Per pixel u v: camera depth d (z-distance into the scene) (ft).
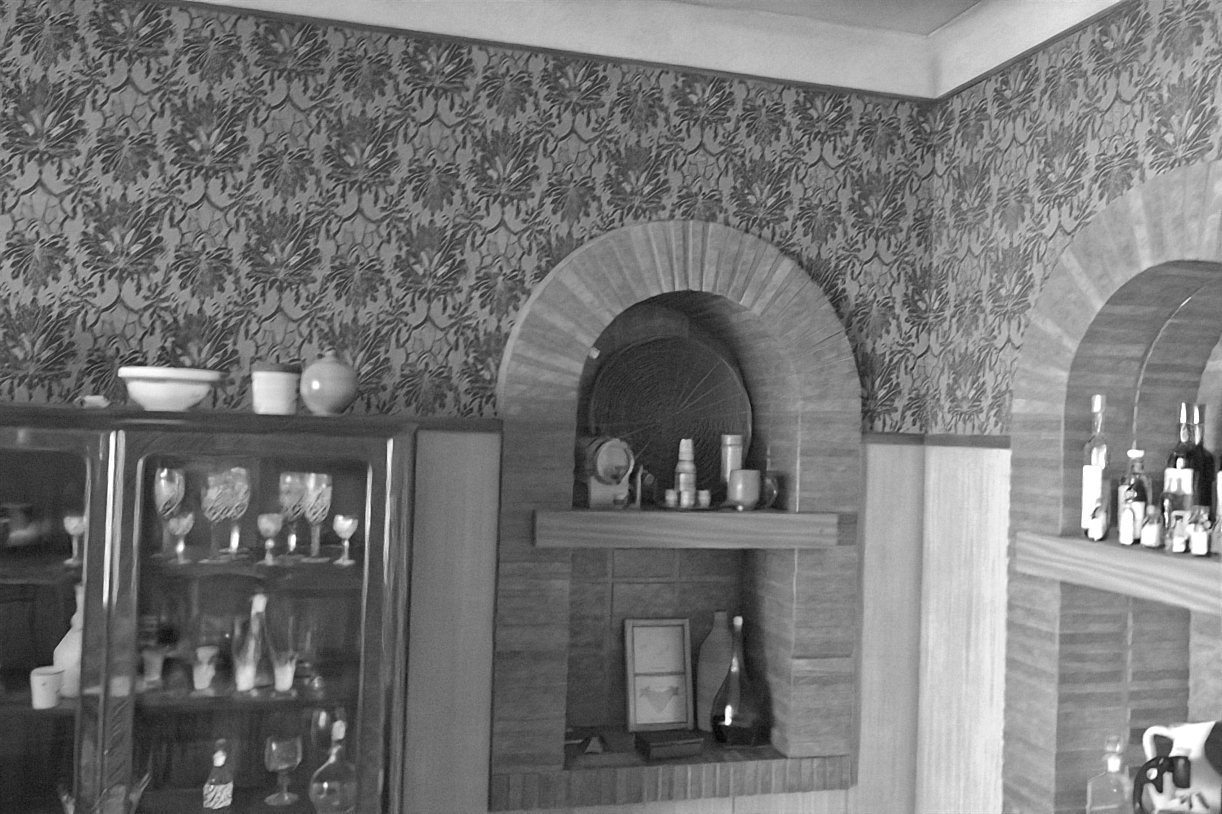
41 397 8.399
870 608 10.276
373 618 7.544
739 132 10.032
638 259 9.622
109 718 7.074
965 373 9.942
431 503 9.154
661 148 9.820
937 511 10.204
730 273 9.849
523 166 9.468
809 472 10.039
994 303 9.550
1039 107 9.042
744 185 10.039
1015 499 8.952
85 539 7.044
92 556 7.058
